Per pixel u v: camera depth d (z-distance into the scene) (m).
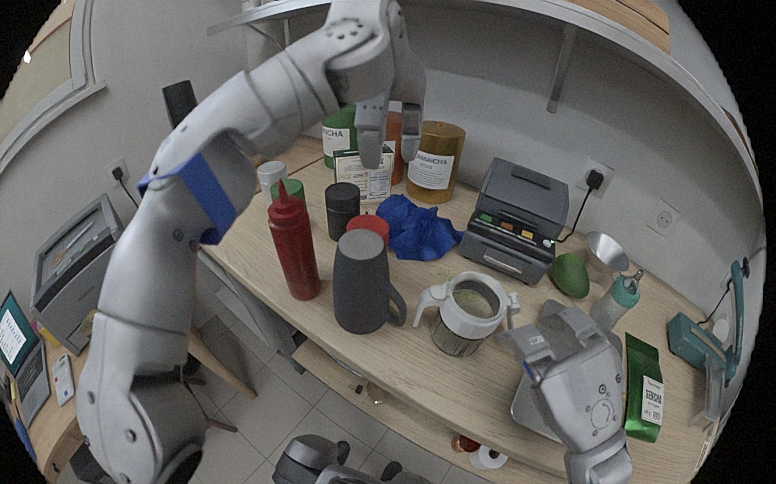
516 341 0.204
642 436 0.195
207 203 0.144
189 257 0.150
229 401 1.034
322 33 0.130
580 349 0.180
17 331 0.251
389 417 0.833
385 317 0.377
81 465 0.327
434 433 0.786
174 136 0.133
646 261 0.476
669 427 0.181
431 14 0.481
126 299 0.104
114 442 0.067
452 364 0.346
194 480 0.717
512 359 0.347
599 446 0.114
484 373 0.334
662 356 0.298
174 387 0.131
